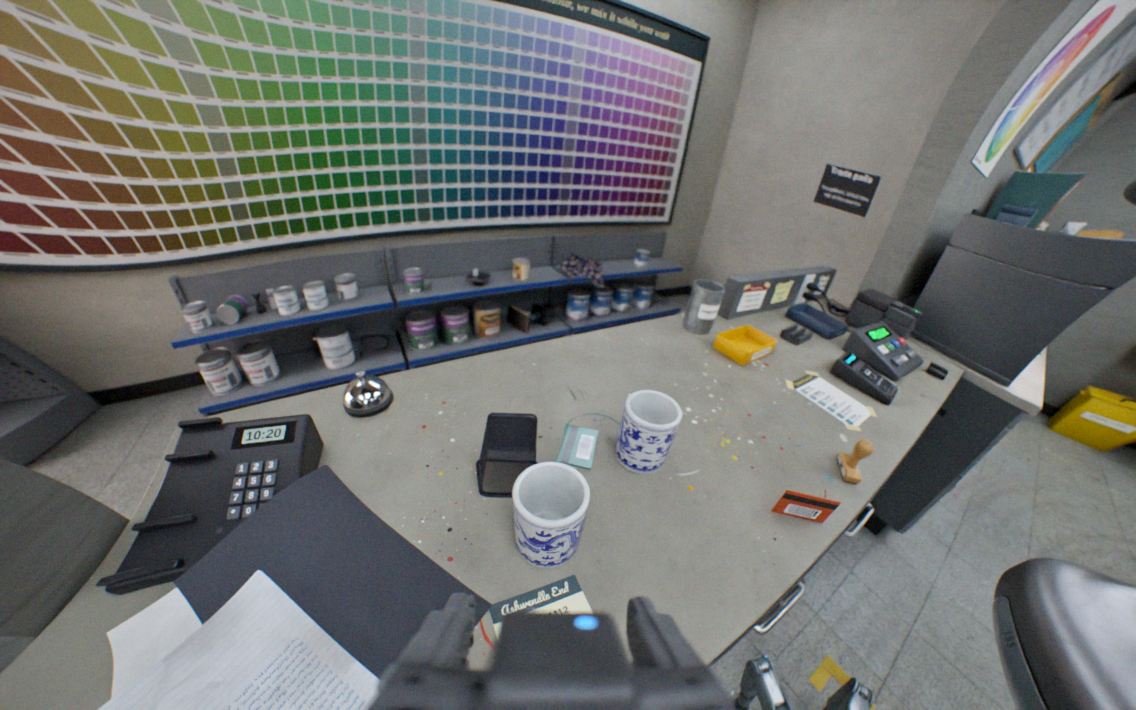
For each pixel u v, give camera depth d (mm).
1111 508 1763
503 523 452
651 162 2608
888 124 1882
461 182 2005
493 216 2225
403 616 338
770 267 2887
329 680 274
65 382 1395
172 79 1121
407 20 1405
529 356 782
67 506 310
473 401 640
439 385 665
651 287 2845
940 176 964
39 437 1275
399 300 1865
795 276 1163
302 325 1872
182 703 247
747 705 895
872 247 2186
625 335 912
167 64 1101
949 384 925
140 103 1115
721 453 603
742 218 2991
